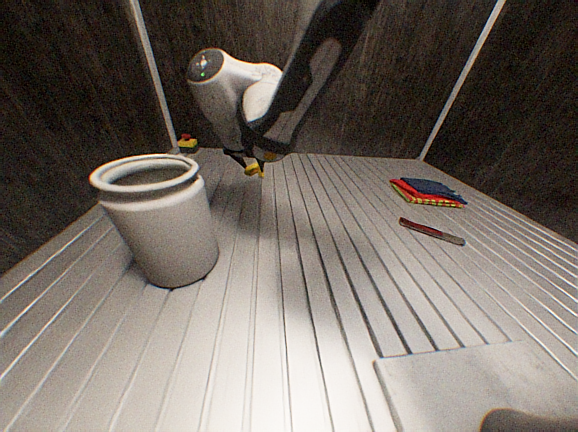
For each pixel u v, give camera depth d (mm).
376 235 539
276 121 281
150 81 778
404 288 401
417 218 634
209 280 373
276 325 317
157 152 829
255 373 263
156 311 317
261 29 758
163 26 720
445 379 264
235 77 305
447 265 469
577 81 601
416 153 1182
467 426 228
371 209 653
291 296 362
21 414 217
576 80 603
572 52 611
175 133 947
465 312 369
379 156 1163
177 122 919
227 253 433
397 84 937
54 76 426
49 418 213
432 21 808
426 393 250
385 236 539
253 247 456
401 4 764
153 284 355
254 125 295
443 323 357
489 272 463
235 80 308
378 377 269
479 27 840
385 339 315
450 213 683
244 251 443
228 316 321
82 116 491
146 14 697
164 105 856
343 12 183
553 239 609
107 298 334
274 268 411
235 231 496
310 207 626
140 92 717
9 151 352
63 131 445
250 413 232
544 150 672
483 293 410
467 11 802
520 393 259
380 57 862
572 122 610
